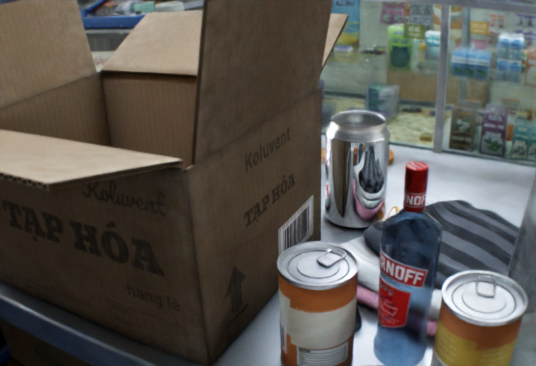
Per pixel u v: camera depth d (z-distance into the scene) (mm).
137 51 598
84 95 586
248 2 320
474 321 301
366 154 534
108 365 430
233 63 331
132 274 389
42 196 404
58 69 549
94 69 593
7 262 475
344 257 372
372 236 487
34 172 256
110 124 628
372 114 570
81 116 588
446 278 435
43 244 430
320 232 554
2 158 287
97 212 379
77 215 392
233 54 327
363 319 443
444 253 481
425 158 752
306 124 474
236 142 373
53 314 456
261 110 391
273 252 457
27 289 477
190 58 561
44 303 470
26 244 444
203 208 349
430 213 537
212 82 317
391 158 730
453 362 322
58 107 554
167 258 364
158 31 613
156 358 406
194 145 327
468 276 345
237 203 388
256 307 447
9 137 367
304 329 359
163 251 363
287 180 457
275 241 457
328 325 355
